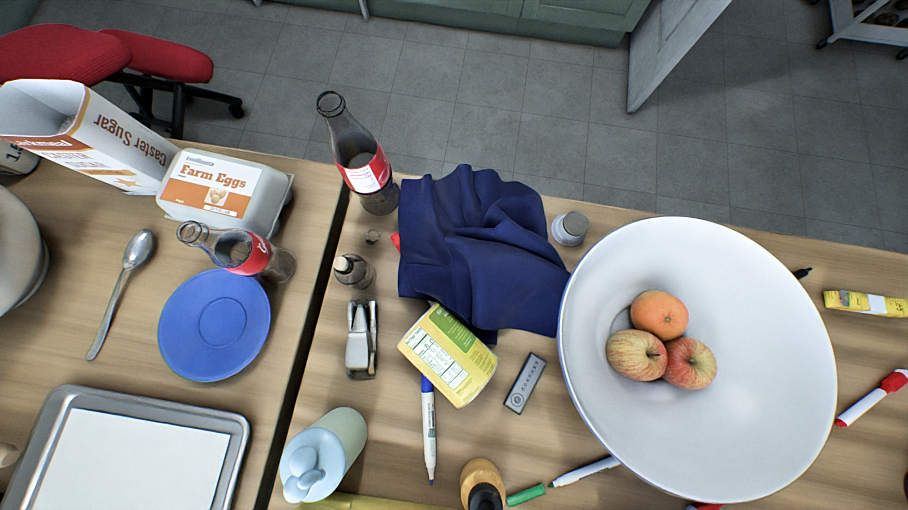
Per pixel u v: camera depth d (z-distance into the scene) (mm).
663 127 1539
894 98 1575
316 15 1711
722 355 395
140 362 432
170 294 454
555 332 429
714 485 316
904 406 407
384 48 1658
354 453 346
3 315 414
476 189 472
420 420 404
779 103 1570
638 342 365
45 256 455
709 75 1611
